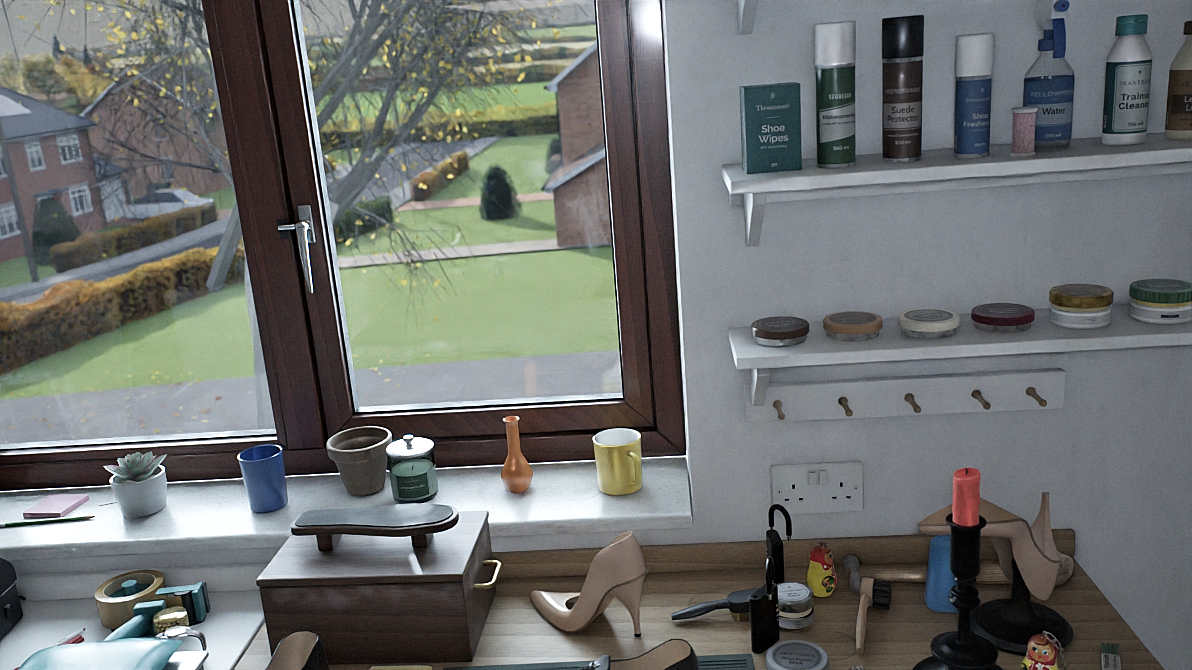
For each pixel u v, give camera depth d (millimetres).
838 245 1565
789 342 1486
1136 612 1703
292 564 1539
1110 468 1638
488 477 1881
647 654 1361
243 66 1755
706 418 1653
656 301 1826
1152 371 1592
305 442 1939
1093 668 1391
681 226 1571
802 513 1680
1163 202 1522
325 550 1571
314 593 1503
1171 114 1396
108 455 1975
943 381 1594
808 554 1690
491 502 1778
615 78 1737
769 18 1482
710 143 1534
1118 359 1589
